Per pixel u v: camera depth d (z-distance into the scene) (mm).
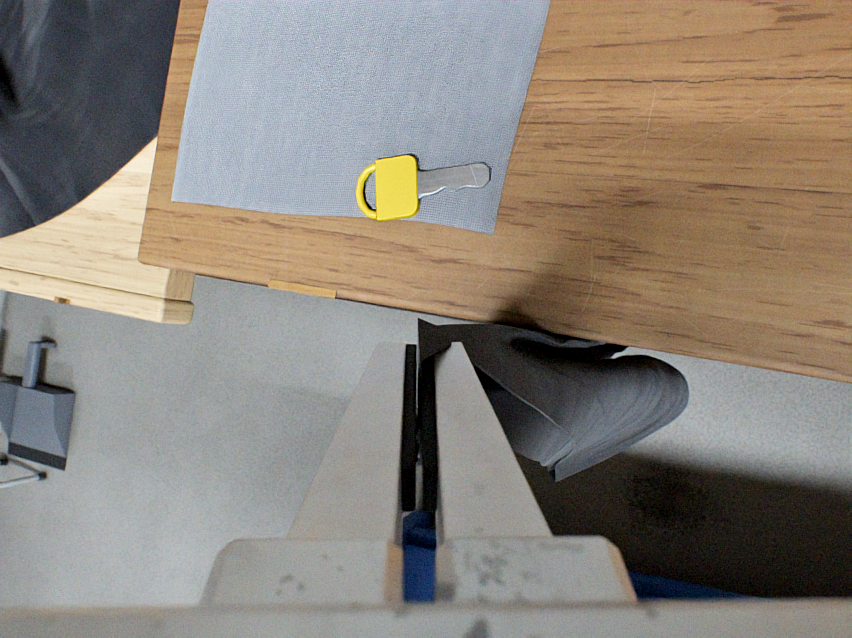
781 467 940
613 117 189
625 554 1013
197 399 1353
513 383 138
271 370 1287
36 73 357
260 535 1271
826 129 168
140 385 1415
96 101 338
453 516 61
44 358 1534
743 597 845
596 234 189
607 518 1027
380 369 94
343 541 52
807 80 171
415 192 208
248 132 239
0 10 369
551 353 304
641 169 185
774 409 948
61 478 1487
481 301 201
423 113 212
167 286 316
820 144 168
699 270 177
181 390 1371
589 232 190
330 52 228
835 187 167
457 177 203
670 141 183
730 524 960
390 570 50
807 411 932
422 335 96
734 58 178
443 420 79
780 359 169
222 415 1326
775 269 170
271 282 231
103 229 332
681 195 181
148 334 1416
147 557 1375
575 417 199
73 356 1498
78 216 340
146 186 323
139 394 1414
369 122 220
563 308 191
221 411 1327
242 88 241
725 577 958
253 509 1282
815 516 920
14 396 1554
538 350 253
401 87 216
